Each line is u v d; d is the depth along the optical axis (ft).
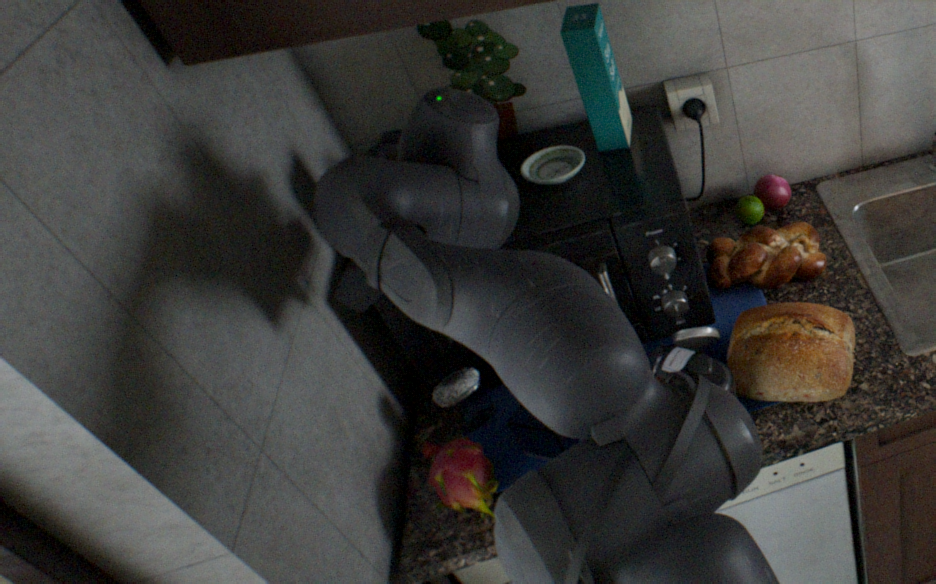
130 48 2.516
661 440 2.000
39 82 2.091
